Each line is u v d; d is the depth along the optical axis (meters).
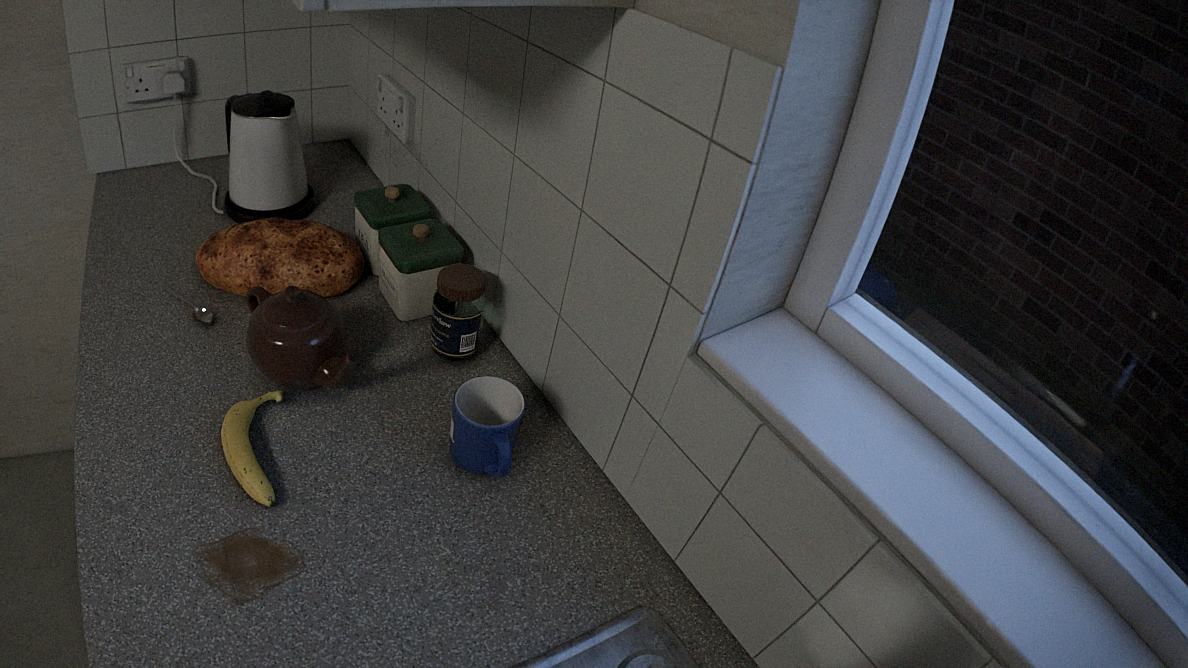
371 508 0.640
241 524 0.602
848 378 0.484
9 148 1.181
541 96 0.717
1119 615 0.189
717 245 0.496
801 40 0.406
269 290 0.941
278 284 0.936
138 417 0.717
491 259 0.901
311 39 1.366
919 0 0.393
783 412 0.452
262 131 1.077
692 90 0.497
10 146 1.180
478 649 0.493
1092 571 0.233
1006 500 0.332
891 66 0.433
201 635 0.476
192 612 0.497
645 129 0.561
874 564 0.344
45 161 1.233
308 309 0.769
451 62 0.925
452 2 0.481
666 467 0.585
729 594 0.497
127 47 1.199
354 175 1.353
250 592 0.529
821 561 0.394
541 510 0.647
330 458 0.699
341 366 0.731
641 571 0.571
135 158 1.319
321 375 0.757
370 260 1.030
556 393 0.779
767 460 0.456
